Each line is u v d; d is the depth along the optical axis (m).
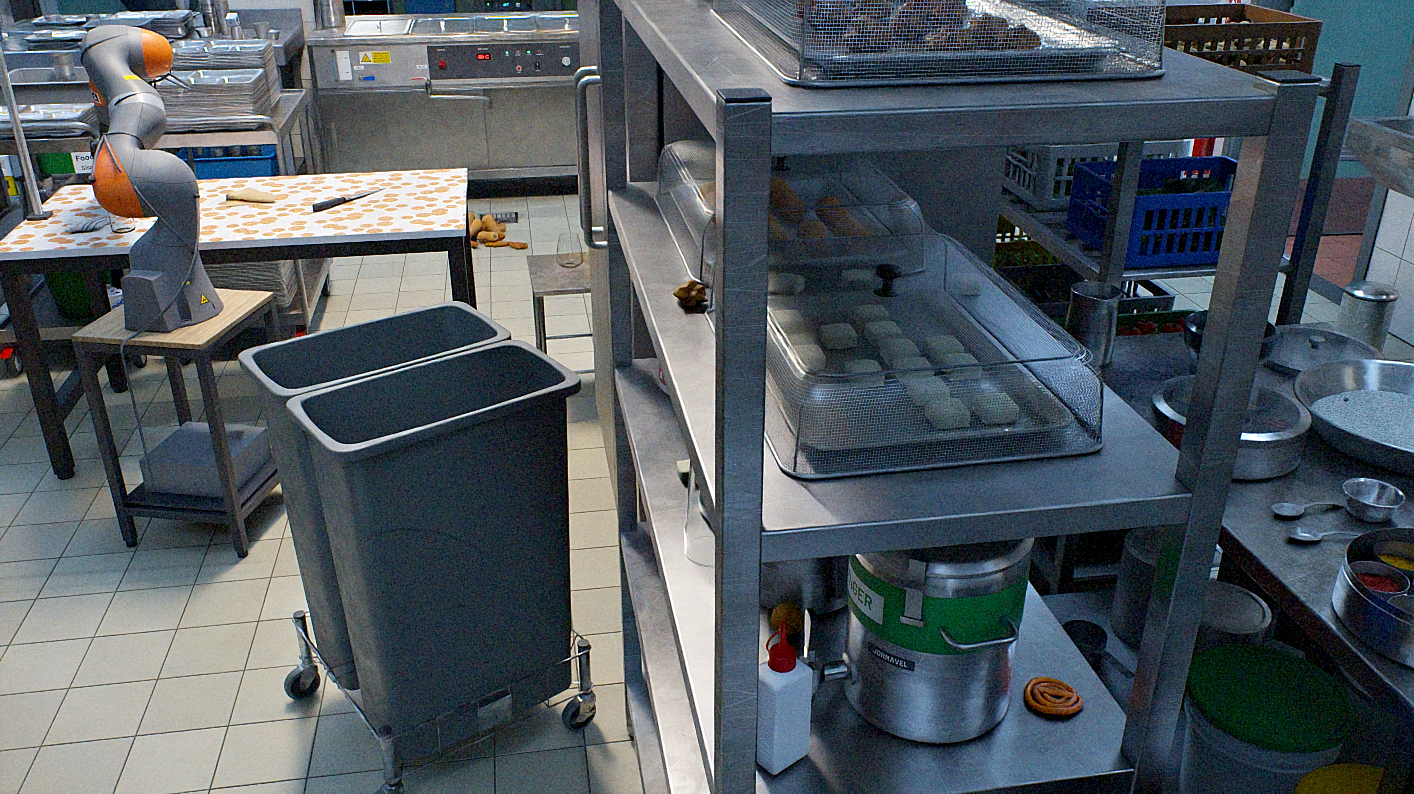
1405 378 2.244
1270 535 1.826
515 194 6.577
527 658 2.501
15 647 2.944
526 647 2.488
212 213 3.702
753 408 1.010
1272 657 2.185
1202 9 2.722
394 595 2.235
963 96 0.961
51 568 3.258
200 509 3.540
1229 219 1.043
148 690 2.798
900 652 1.280
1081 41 1.120
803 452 1.209
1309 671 2.149
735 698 1.145
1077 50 1.012
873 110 0.918
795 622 1.481
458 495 2.226
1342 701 2.075
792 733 1.267
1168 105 0.956
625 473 2.350
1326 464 2.029
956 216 2.357
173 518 3.279
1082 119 0.949
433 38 5.928
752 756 1.182
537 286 3.837
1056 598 2.796
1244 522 1.860
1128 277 2.599
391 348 2.618
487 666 2.438
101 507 3.550
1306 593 1.687
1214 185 2.711
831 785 1.267
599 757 2.598
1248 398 1.093
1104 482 1.154
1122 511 1.130
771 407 1.211
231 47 4.472
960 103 0.936
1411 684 1.508
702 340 1.472
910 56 0.992
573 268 3.993
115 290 4.404
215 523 3.265
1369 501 1.906
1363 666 1.555
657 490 1.829
